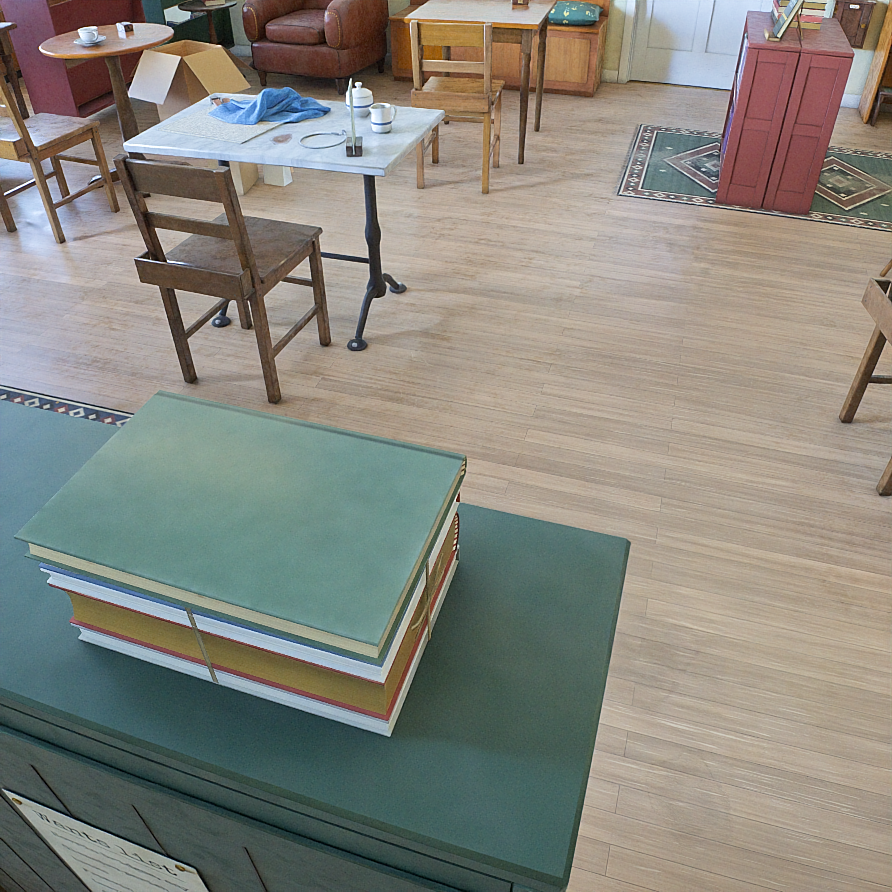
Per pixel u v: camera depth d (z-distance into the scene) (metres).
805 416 2.478
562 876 0.419
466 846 0.432
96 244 3.511
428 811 0.448
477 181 4.019
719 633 1.837
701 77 5.343
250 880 0.609
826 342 2.816
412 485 0.488
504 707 0.501
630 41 5.263
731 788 1.542
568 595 0.571
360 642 0.410
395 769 0.469
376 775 0.466
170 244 3.492
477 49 5.182
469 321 2.941
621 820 1.498
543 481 2.255
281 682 0.490
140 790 0.525
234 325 2.939
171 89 4.419
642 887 1.399
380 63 5.645
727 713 1.673
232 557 0.443
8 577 0.587
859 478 2.249
